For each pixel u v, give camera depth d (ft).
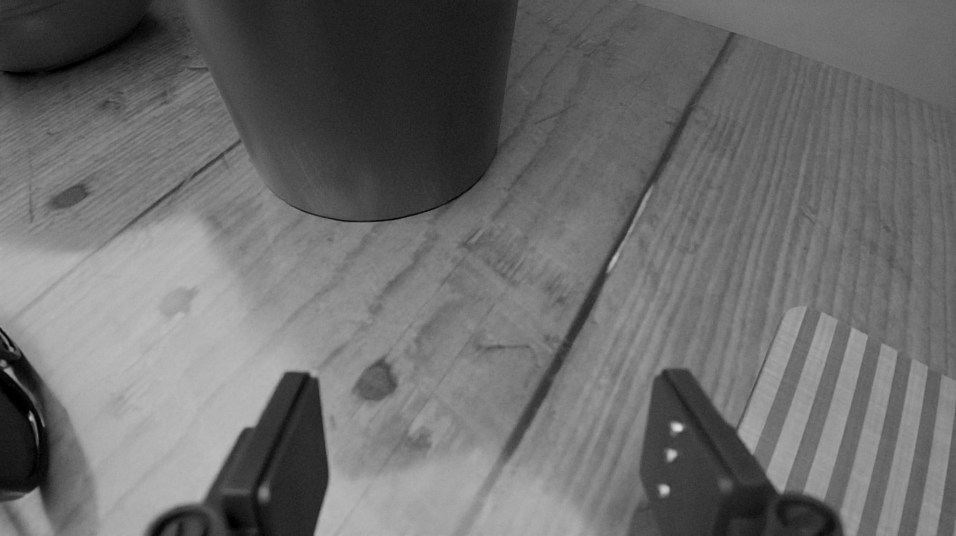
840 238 1.120
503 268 1.030
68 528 0.685
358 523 0.725
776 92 1.487
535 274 1.024
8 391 0.735
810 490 0.758
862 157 1.313
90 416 0.797
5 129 1.260
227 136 1.256
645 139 1.308
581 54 1.558
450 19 0.794
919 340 0.953
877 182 1.251
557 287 1.006
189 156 1.206
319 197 1.032
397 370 0.883
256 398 0.838
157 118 1.296
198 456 0.771
